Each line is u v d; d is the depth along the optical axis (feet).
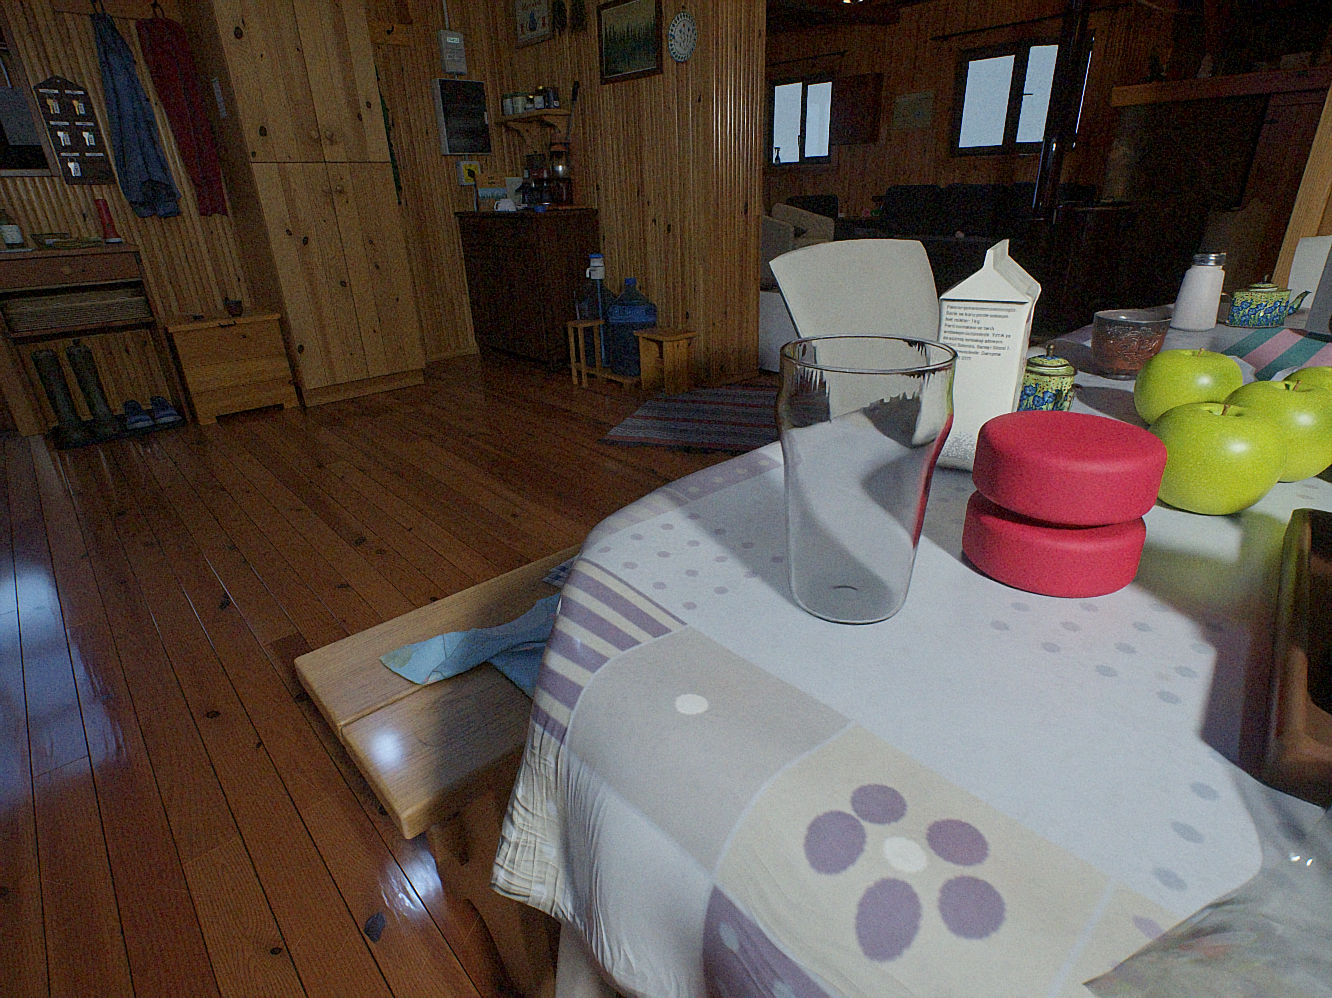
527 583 3.331
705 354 11.851
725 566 1.439
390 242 11.554
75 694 4.991
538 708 1.160
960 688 1.078
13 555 7.029
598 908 0.994
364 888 3.530
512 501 7.866
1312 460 1.655
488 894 2.957
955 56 22.884
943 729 0.998
